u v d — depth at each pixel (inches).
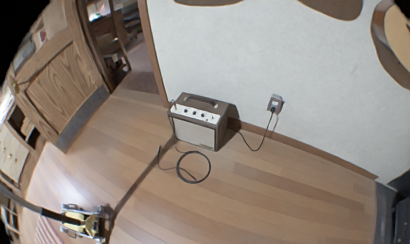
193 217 34.45
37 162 36.09
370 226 31.31
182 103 35.68
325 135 36.05
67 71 28.38
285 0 14.31
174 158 41.65
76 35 23.12
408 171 24.59
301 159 43.06
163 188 37.44
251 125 44.08
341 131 32.24
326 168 41.86
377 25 6.93
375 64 14.59
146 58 70.78
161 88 42.50
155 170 39.67
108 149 42.00
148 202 35.36
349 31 13.23
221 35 24.42
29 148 33.99
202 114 33.35
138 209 34.22
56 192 32.12
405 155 23.07
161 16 22.30
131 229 31.47
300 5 14.01
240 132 46.71
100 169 38.50
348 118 28.11
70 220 18.03
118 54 78.73
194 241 31.65
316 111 31.41
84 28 24.99
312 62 22.35
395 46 6.35
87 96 42.86
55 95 27.48
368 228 31.09
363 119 25.75
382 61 12.96
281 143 45.45
